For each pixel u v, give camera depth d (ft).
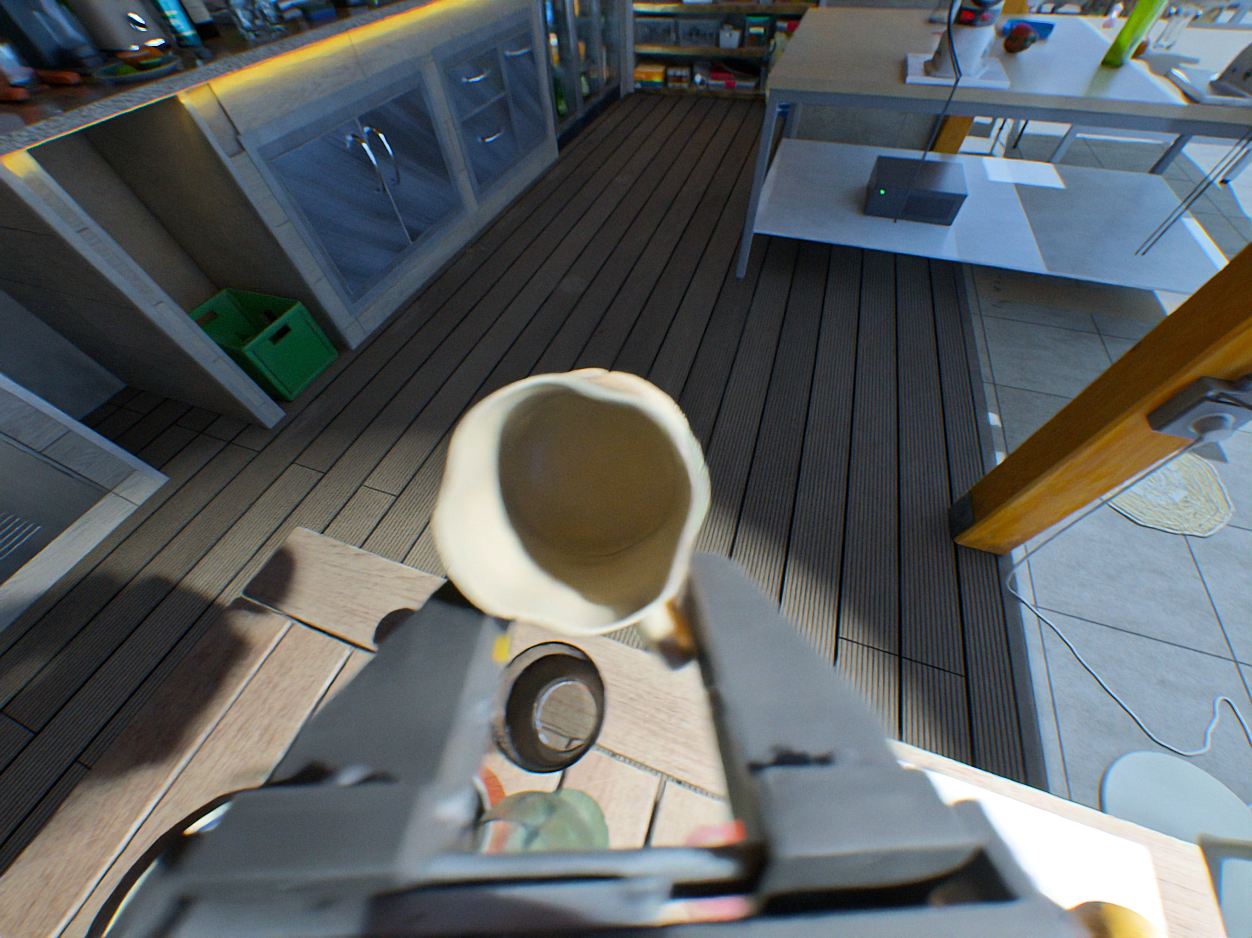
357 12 5.095
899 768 0.261
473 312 6.617
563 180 9.265
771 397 5.351
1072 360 5.527
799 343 5.913
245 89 4.258
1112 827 1.086
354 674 0.333
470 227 7.854
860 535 4.240
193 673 1.392
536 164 9.283
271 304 5.624
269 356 5.227
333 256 5.562
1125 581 3.870
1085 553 4.038
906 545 4.160
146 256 5.327
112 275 3.715
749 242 6.296
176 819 1.174
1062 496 3.269
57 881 1.101
